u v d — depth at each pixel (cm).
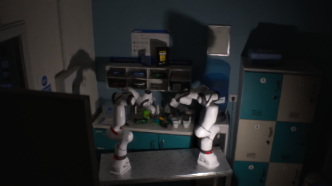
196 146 378.1
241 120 306.1
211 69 338.7
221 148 335.5
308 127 298.7
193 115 355.7
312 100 284.6
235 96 345.6
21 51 208.0
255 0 304.2
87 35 325.4
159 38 333.6
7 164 118.6
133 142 333.6
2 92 105.3
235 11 311.4
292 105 292.5
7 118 109.4
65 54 272.4
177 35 329.7
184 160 296.2
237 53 327.8
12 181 122.3
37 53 229.6
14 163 117.3
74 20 290.4
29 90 105.8
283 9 303.3
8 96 105.3
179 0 315.2
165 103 362.0
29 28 215.6
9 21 191.3
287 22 307.6
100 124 332.4
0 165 120.0
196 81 346.4
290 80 283.5
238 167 327.4
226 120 328.3
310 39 310.4
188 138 322.2
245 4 307.2
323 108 336.6
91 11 330.7
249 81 289.8
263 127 305.6
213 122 274.0
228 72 337.2
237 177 332.5
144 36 335.0
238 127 310.8
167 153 307.7
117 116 263.4
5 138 113.6
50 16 244.4
